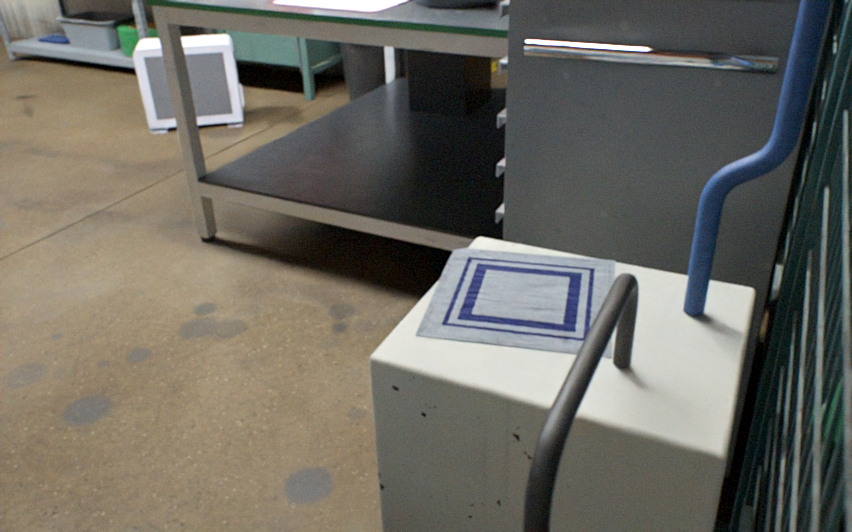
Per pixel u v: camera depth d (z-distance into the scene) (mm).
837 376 590
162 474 1627
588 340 688
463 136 2782
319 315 2167
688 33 1105
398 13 1964
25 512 1550
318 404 1817
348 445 1688
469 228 2102
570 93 1219
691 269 951
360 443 1693
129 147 3460
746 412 1759
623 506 840
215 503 1550
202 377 1923
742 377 1307
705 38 1098
